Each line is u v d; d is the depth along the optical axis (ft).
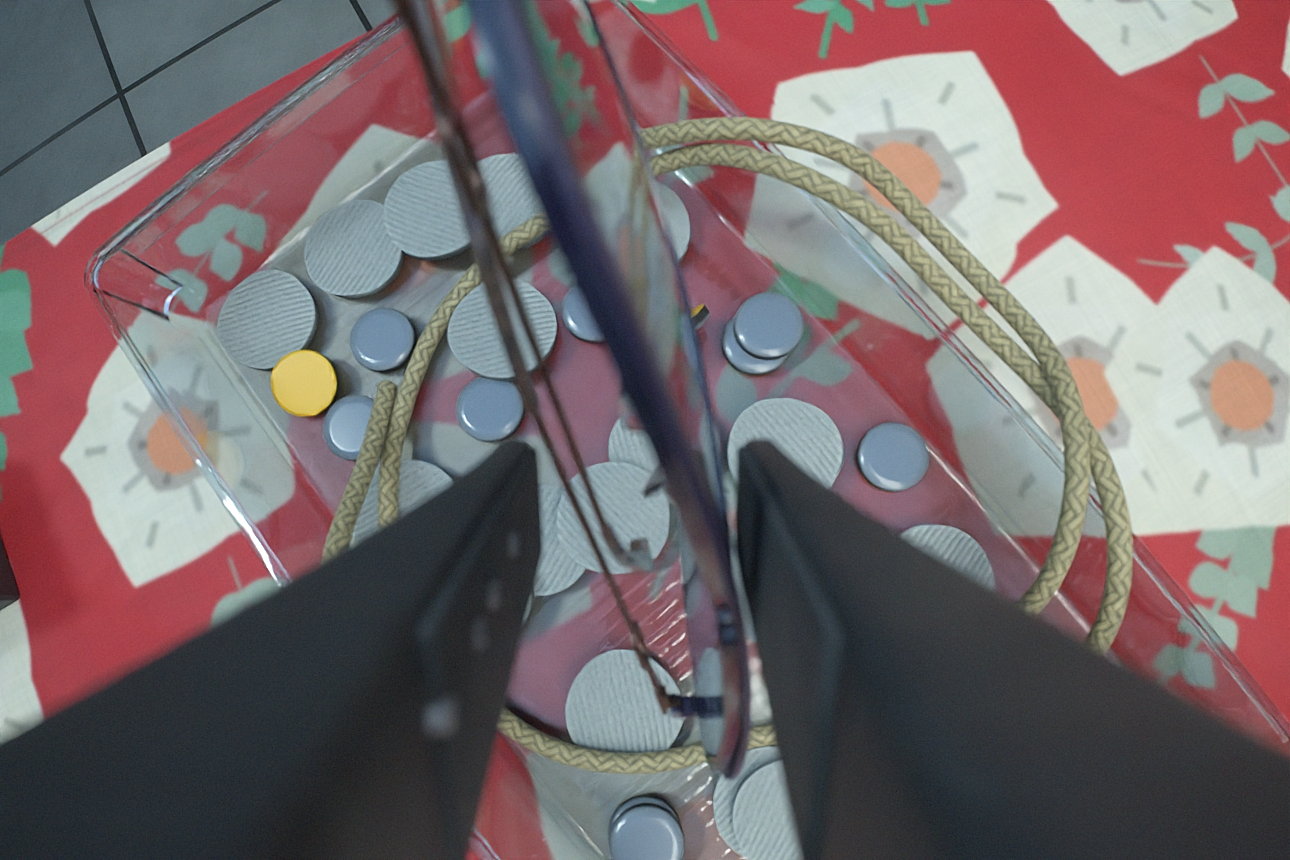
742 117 0.770
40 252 1.025
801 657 0.188
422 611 0.172
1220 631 0.870
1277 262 0.938
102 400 0.984
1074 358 0.931
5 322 1.011
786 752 0.208
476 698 0.203
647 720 0.859
